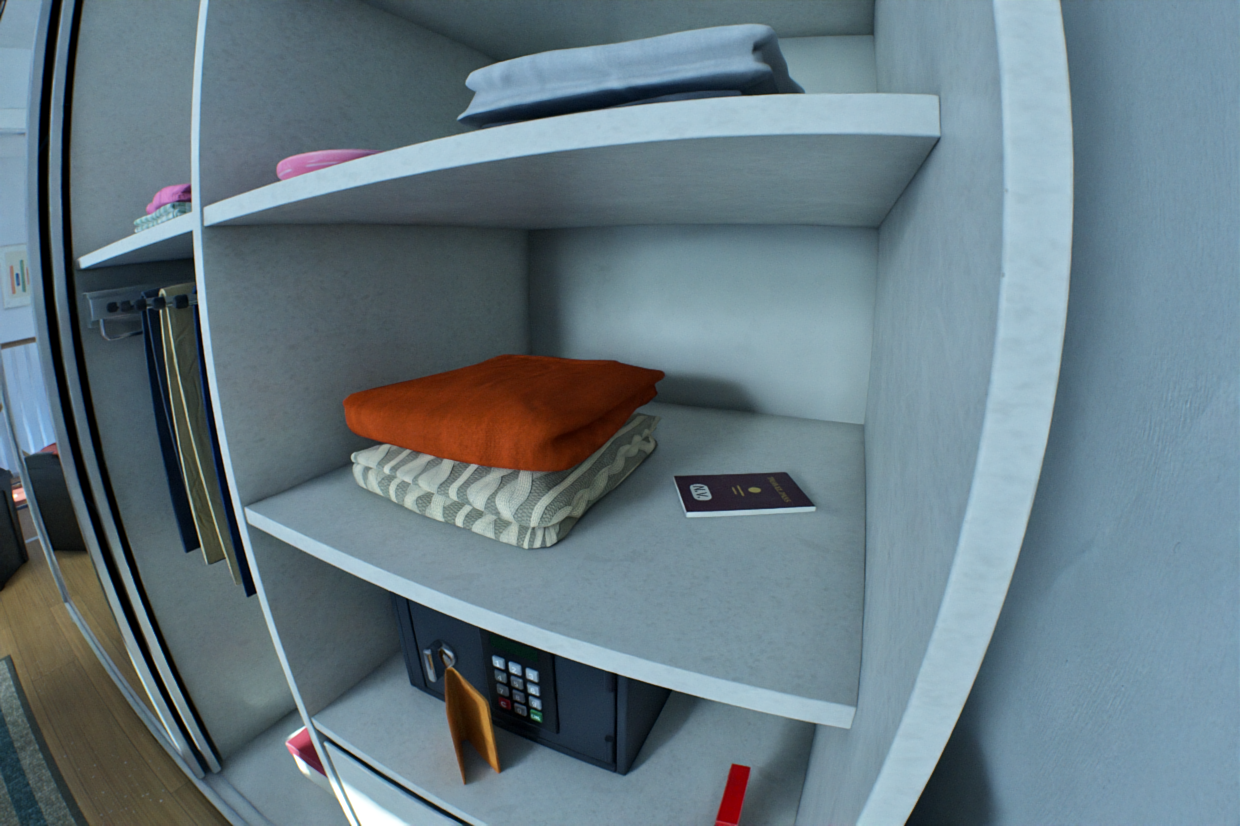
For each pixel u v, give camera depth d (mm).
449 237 734
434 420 467
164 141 767
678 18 620
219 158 415
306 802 876
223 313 447
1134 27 281
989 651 629
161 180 780
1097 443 420
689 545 434
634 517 486
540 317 939
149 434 825
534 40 694
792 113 202
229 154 423
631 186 385
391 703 600
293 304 521
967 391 135
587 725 509
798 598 353
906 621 174
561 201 480
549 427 430
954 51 139
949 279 171
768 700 271
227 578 989
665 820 449
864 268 695
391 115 600
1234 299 210
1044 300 102
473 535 452
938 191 192
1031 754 400
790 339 765
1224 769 141
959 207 152
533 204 499
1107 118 373
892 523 269
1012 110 95
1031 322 105
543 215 625
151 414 827
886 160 238
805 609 340
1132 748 239
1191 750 175
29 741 830
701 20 622
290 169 396
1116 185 375
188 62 765
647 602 359
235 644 998
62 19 500
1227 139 196
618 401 526
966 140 136
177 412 745
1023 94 93
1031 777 380
